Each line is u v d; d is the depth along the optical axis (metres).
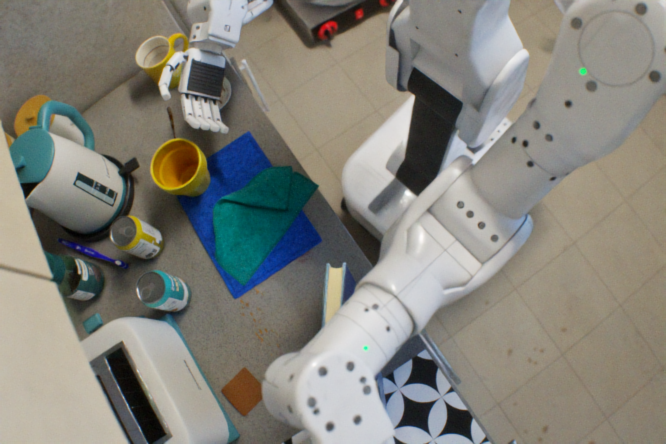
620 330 1.575
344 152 1.895
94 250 0.905
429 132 0.963
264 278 0.854
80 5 0.805
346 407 0.401
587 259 1.662
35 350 0.297
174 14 0.983
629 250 1.649
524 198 0.502
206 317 0.851
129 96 1.009
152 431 0.654
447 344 1.648
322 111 1.957
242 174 0.916
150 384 0.644
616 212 1.694
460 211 0.523
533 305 1.645
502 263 0.515
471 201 0.519
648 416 1.474
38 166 0.717
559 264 1.672
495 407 1.566
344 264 0.628
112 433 0.321
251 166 0.918
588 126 0.394
